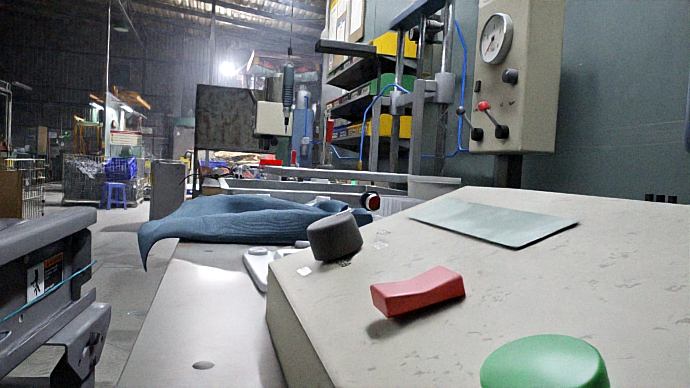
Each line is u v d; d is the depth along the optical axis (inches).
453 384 4.06
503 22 38.27
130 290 136.52
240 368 7.78
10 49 617.82
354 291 6.93
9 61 617.86
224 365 7.85
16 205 143.32
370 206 36.99
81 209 38.08
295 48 688.04
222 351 8.43
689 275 4.52
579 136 38.60
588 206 7.23
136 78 656.90
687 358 3.47
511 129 37.83
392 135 59.45
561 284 5.15
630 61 34.15
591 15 37.92
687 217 5.76
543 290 5.15
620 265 5.14
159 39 661.25
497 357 3.82
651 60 32.50
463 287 5.59
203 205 24.18
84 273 39.94
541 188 42.77
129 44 652.16
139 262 173.06
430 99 50.60
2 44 611.35
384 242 8.88
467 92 56.08
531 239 6.55
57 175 636.12
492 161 50.44
